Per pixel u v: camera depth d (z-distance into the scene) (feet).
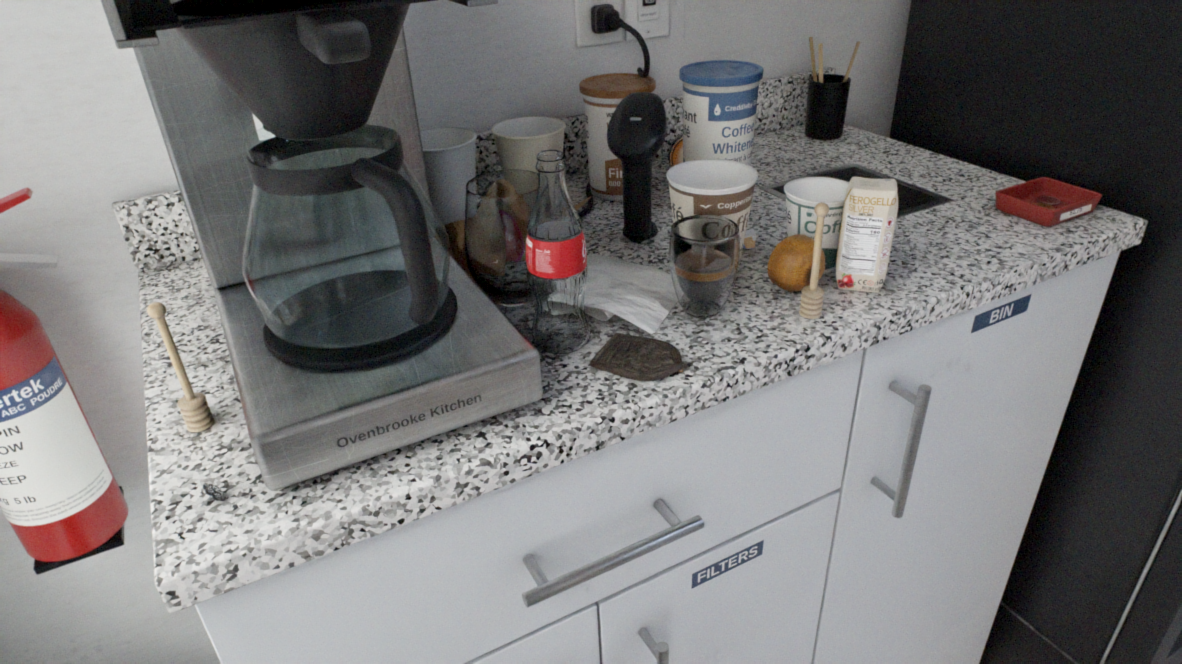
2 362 2.472
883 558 3.104
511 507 1.989
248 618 1.749
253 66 1.548
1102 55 2.949
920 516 3.096
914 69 3.712
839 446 2.592
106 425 3.092
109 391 3.040
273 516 1.704
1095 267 2.882
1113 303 3.173
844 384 2.449
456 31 3.064
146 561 3.439
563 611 2.279
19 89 2.491
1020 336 2.843
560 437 1.909
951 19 3.467
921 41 3.636
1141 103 2.875
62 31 2.478
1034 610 3.970
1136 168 2.952
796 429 2.432
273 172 1.706
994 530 3.502
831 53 4.020
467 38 3.097
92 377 2.986
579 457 1.972
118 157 2.705
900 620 3.447
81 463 2.774
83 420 2.800
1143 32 2.804
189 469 1.854
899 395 2.544
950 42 3.503
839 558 2.931
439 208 2.931
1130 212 3.016
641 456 2.141
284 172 1.697
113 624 3.498
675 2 3.465
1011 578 4.046
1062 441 3.558
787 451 2.462
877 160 3.518
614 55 3.437
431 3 2.973
